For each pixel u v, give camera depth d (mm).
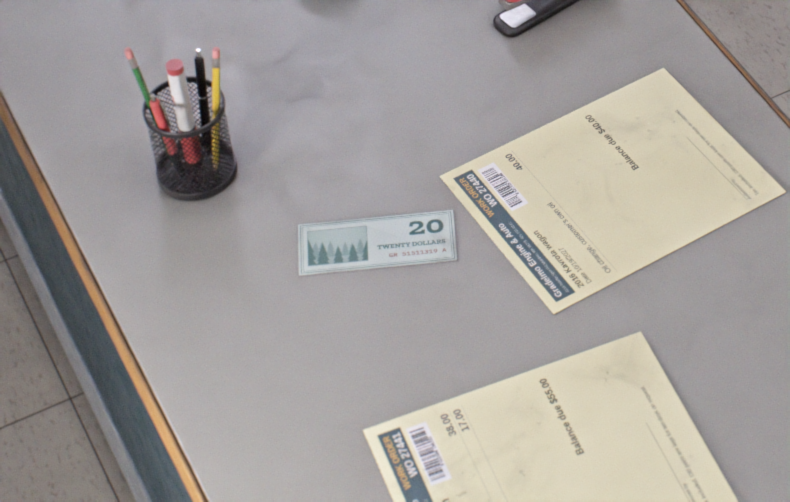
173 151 2136
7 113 2266
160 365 2014
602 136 2214
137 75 2099
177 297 2074
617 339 2021
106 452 3056
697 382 1981
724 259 2089
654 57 2300
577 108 2247
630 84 2269
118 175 2195
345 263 2098
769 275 2073
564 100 2256
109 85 2293
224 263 2104
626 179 2169
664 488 1895
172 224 2144
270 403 1978
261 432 1954
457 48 2319
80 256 2115
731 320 2033
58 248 2646
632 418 1952
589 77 2280
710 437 1935
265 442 1946
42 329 3225
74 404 3120
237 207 2158
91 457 3051
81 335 2781
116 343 2069
